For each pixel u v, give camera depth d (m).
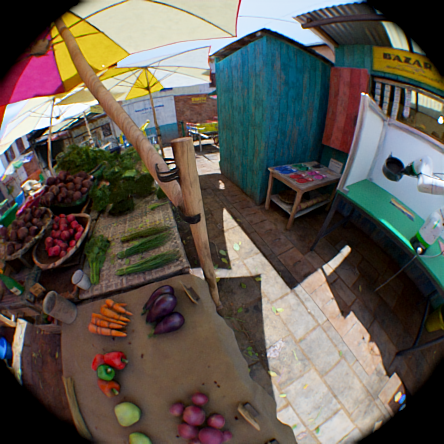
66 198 0.654
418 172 0.359
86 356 0.223
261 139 1.459
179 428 0.103
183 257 0.552
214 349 0.317
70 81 0.603
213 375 0.256
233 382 0.238
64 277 0.409
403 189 0.757
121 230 0.680
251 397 0.199
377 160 0.951
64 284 0.383
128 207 0.805
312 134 1.615
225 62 1.312
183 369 0.266
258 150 1.585
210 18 0.426
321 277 1.140
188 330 0.361
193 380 0.242
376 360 0.412
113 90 1.589
